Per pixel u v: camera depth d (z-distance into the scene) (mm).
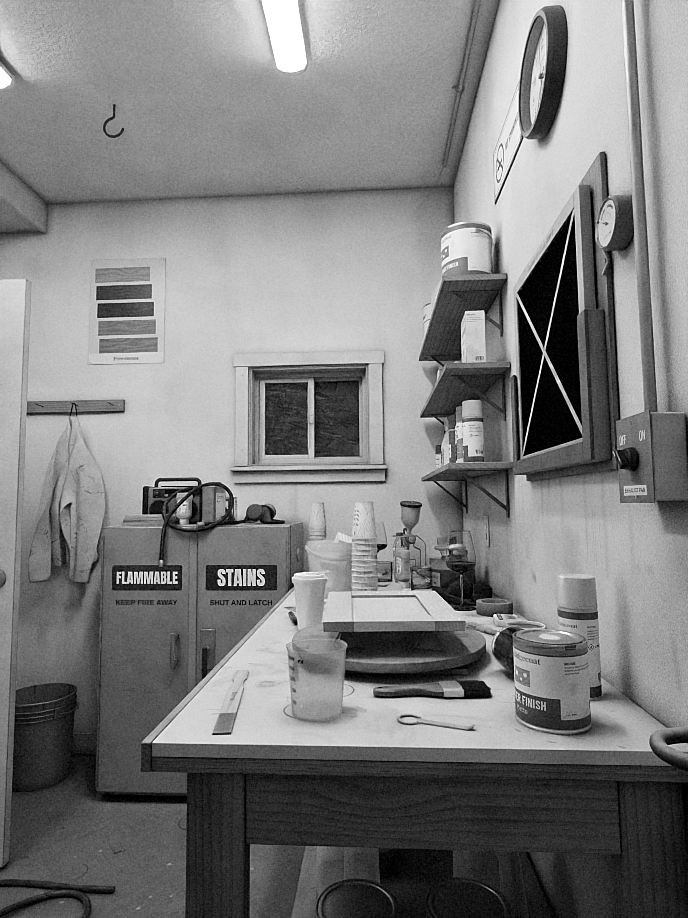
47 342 2925
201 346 2871
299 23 1832
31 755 2382
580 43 1115
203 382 2854
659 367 826
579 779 741
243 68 2069
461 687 950
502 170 1770
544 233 1365
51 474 2674
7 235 2990
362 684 1021
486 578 2149
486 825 773
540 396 1322
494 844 770
